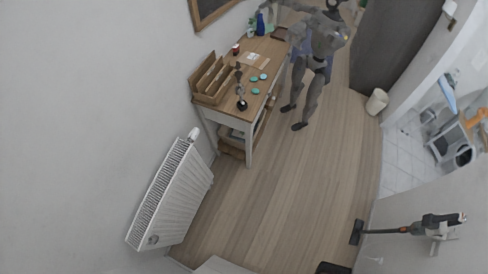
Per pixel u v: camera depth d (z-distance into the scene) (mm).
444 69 701
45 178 270
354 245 1227
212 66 825
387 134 1697
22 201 189
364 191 1459
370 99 1692
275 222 1403
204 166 1123
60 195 329
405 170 1507
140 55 478
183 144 937
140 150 674
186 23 597
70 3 166
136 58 468
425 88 985
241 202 1480
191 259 1287
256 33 1144
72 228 382
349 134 1706
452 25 411
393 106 1482
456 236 344
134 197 721
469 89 861
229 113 854
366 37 1484
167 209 824
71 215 378
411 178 1462
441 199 567
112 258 622
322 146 1660
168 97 725
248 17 1082
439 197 590
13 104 137
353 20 2796
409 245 693
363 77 1715
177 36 594
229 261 1282
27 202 206
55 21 158
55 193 310
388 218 1057
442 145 1340
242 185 1538
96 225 504
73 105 318
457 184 462
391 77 1469
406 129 1722
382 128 1728
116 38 357
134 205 735
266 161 1618
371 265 969
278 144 1681
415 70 1076
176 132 900
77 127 353
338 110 1829
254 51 1047
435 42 702
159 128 750
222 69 846
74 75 286
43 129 242
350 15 3024
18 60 112
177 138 869
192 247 1330
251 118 838
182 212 1030
